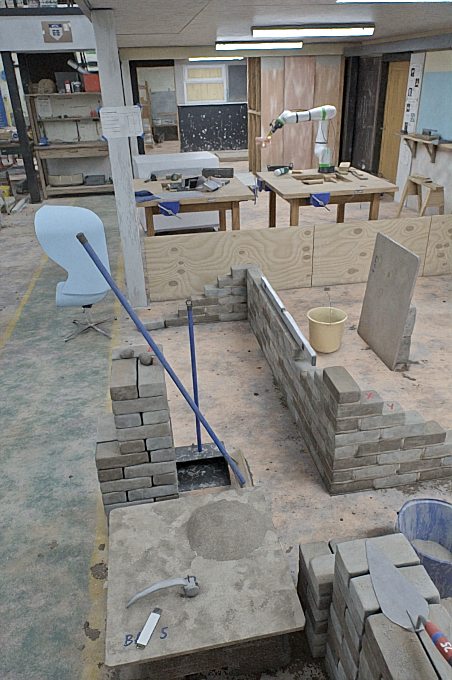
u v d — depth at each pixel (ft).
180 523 6.171
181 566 5.629
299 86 28.331
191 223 20.782
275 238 14.762
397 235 15.396
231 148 44.781
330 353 11.995
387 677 3.862
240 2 11.056
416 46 20.402
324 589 5.233
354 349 12.135
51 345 12.751
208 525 5.937
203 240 14.419
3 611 6.384
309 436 8.784
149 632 4.955
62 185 28.583
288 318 9.890
